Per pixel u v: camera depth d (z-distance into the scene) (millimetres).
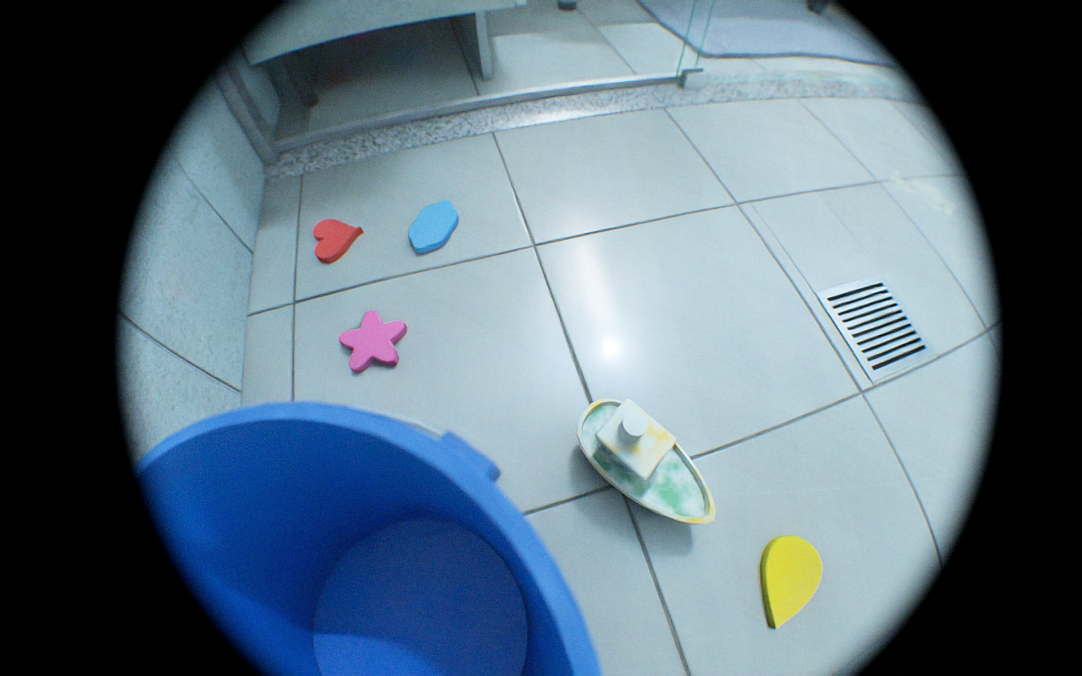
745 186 556
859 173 591
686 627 306
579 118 617
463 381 403
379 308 441
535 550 138
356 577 311
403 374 405
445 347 421
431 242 472
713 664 292
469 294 453
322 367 405
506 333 431
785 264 489
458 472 150
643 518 347
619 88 648
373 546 324
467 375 406
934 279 493
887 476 366
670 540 339
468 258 477
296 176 544
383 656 284
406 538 328
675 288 465
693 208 529
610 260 482
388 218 505
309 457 194
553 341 428
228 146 440
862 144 634
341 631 290
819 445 381
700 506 315
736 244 502
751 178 565
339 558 315
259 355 409
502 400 395
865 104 711
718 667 291
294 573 270
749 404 400
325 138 566
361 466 209
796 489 360
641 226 510
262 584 240
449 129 585
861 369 422
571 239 496
